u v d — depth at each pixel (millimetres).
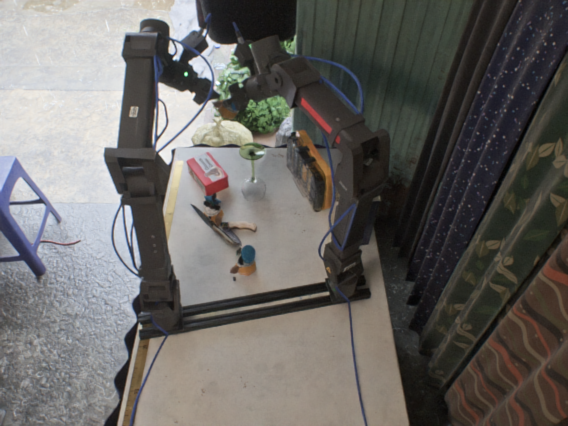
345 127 805
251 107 2600
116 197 2430
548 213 753
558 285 731
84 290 2057
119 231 2280
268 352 1043
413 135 1958
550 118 750
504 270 888
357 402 974
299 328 1084
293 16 1651
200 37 969
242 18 1635
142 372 1007
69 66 3270
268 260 1210
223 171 1356
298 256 1220
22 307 1996
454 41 1624
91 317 1971
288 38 1712
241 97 1037
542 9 796
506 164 1007
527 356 840
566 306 722
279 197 1358
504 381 930
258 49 940
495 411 936
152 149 781
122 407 959
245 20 1640
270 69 939
